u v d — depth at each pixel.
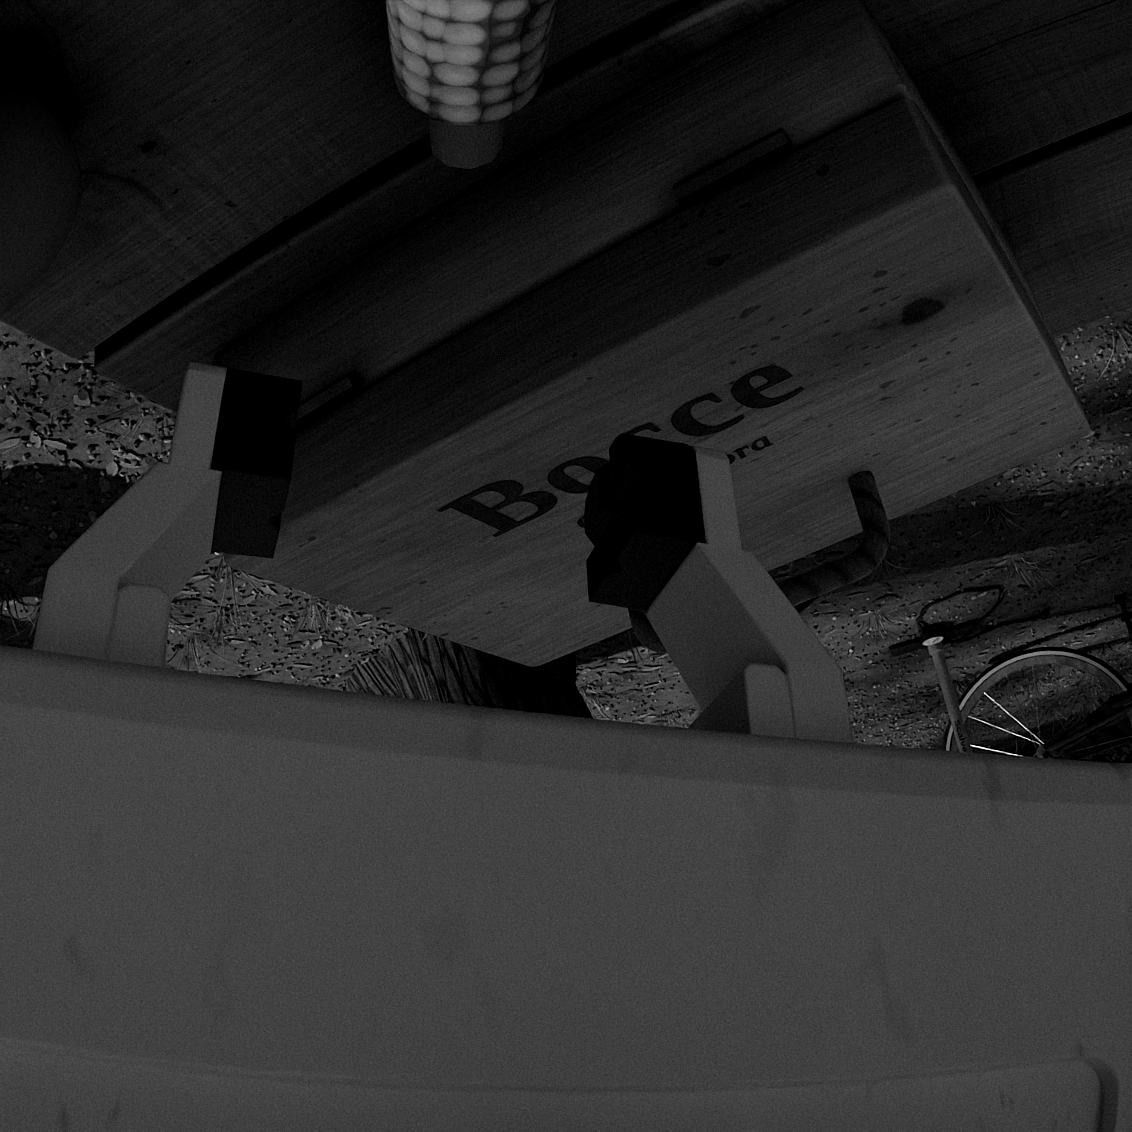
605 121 0.370
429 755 0.116
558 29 0.339
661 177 0.352
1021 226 0.467
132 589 0.123
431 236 0.400
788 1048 0.112
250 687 0.115
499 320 0.372
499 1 0.272
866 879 0.125
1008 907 0.129
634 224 0.354
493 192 0.389
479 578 0.467
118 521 0.128
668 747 0.126
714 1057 0.110
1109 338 2.029
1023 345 0.379
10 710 0.104
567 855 0.116
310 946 0.103
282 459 0.140
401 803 0.113
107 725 0.107
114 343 0.441
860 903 0.123
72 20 0.294
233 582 2.222
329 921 0.105
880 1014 0.117
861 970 0.119
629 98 0.367
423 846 0.112
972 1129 0.116
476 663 2.513
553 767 0.120
